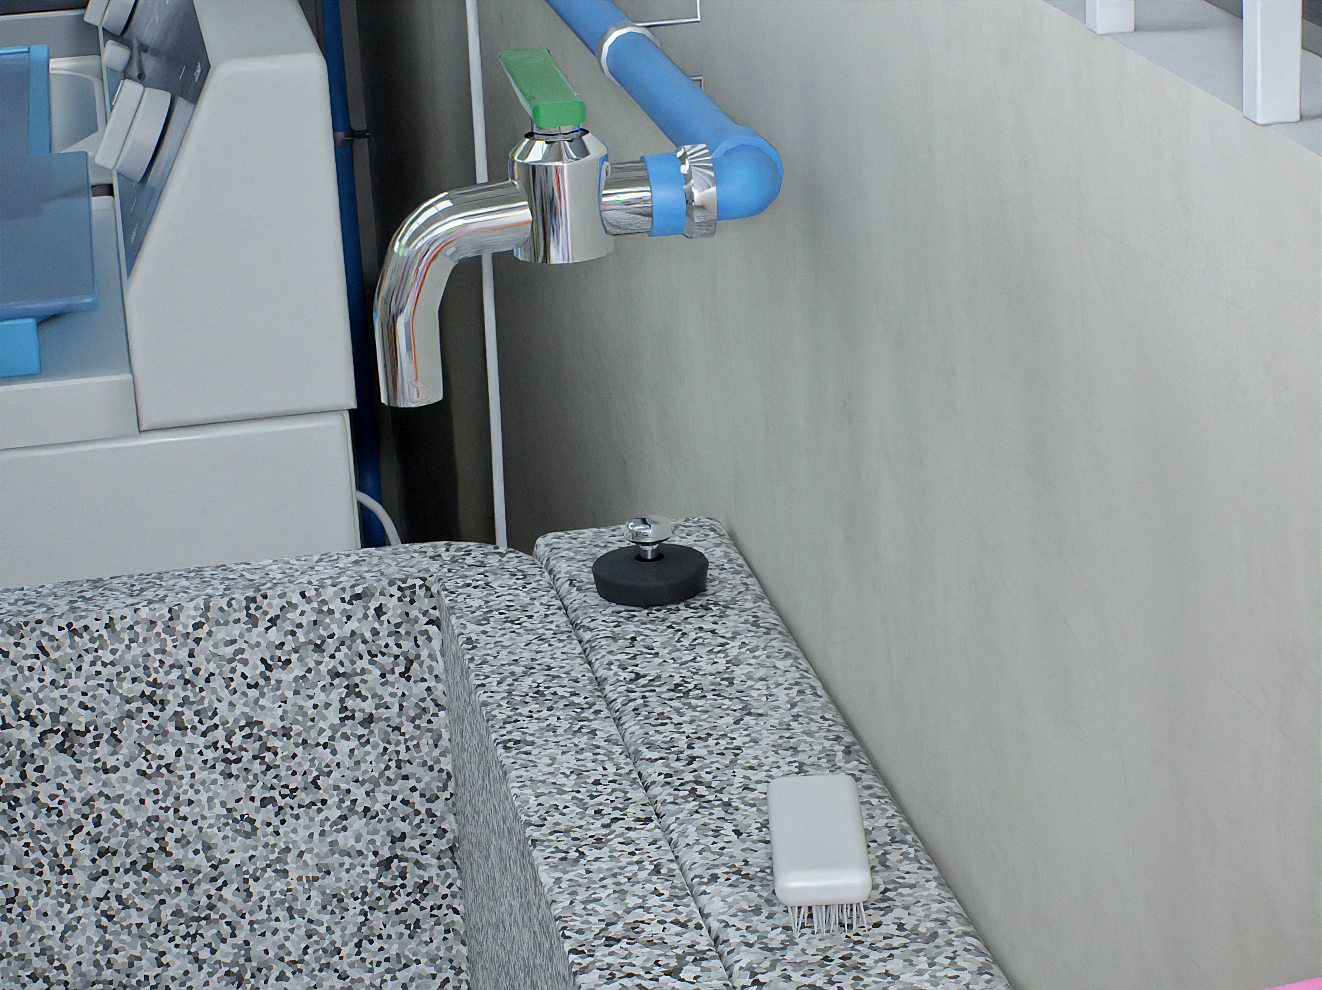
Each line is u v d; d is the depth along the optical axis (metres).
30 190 1.845
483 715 1.197
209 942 1.370
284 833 1.361
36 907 1.351
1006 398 0.920
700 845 1.074
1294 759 0.714
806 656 1.253
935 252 0.983
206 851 1.357
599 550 1.357
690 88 1.207
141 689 1.330
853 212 1.088
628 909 1.031
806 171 1.156
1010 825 0.968
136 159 1.619
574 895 1.043
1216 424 0.741
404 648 1.345
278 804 1.356
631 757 1.156
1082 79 0.815
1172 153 0.752
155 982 1.371
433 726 1.358
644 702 1.195
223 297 1.537
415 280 1.076
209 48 1.561
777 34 1.181
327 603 1.333
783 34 1.170
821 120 1.122
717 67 1.304
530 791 1.124
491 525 2.397
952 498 0.996
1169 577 0.789
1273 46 0.683
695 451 1.458
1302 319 0.679
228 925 1.369
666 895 1.039
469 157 2.271
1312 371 0.677
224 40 1.555
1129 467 0.811
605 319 1.695
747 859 1.062
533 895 1.088
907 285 1.024
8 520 1.551
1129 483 0.813
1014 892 0.972
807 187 1.157
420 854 1.375
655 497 1.591
